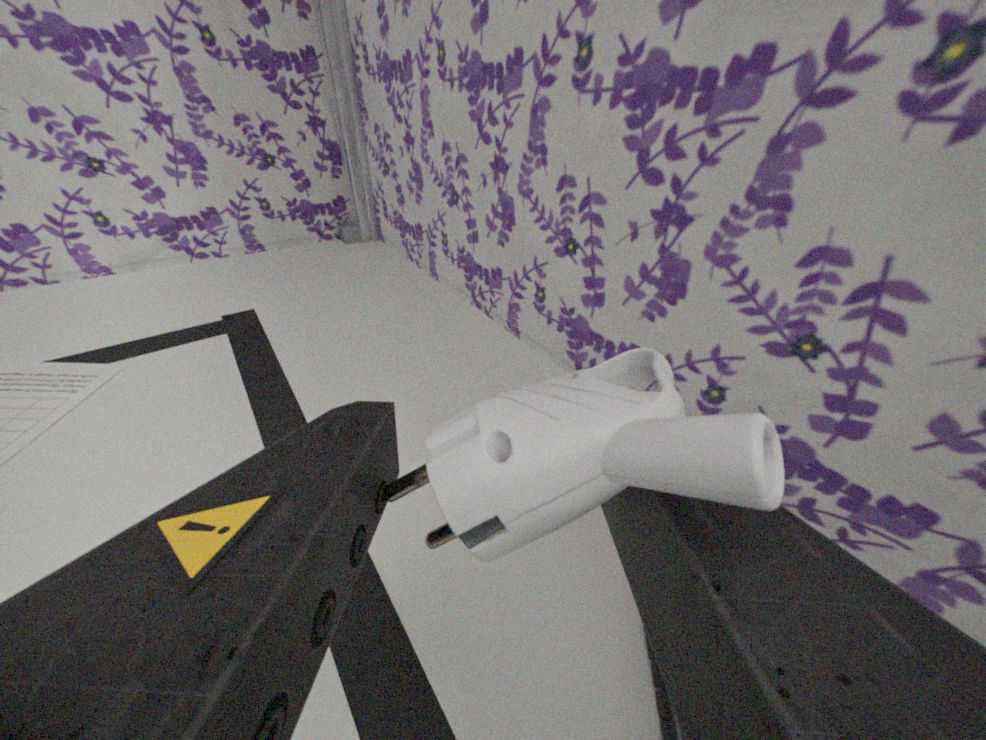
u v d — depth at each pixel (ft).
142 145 1.271
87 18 1.064
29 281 1.277
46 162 1.159
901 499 0.588
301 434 0.253
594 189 0.817
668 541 0.195
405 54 1.173
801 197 0.547
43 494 0.695
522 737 0.483
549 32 0.762
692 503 0.208
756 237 0.610
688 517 0.198
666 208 0.708
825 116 0.497
